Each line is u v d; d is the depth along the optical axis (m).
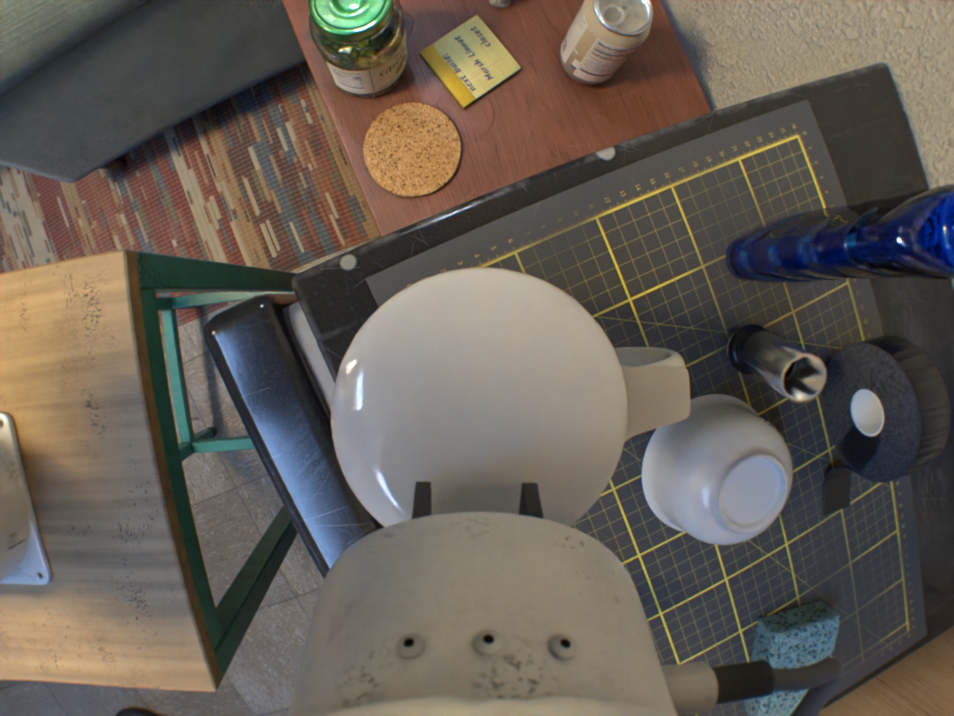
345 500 0.304
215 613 0.360
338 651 0.086
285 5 0.495
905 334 0.311
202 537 1.157
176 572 0.318
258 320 0.287
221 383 1.115
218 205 1.062
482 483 0.153
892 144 0.293
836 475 0.314
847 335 0.304
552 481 0.154
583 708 0.061
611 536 0.309
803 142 0.286
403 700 0.062
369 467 0.151
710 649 0.327
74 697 1.196
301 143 1.056
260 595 0.456
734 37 0.475
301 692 0.084
